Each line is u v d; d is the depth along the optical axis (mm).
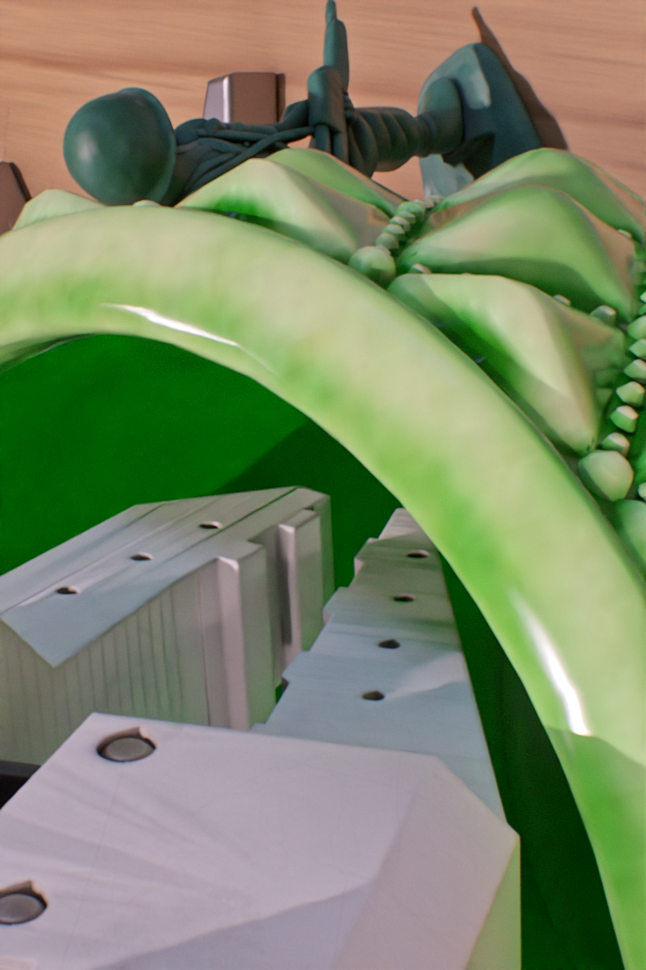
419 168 374
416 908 155
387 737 183
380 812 161
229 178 214
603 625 175
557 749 177
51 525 282
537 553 179
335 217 208
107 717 175
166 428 281
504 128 356
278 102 397
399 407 187
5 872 158
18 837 161
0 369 236
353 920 150
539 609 178
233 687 223
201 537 223
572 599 177
